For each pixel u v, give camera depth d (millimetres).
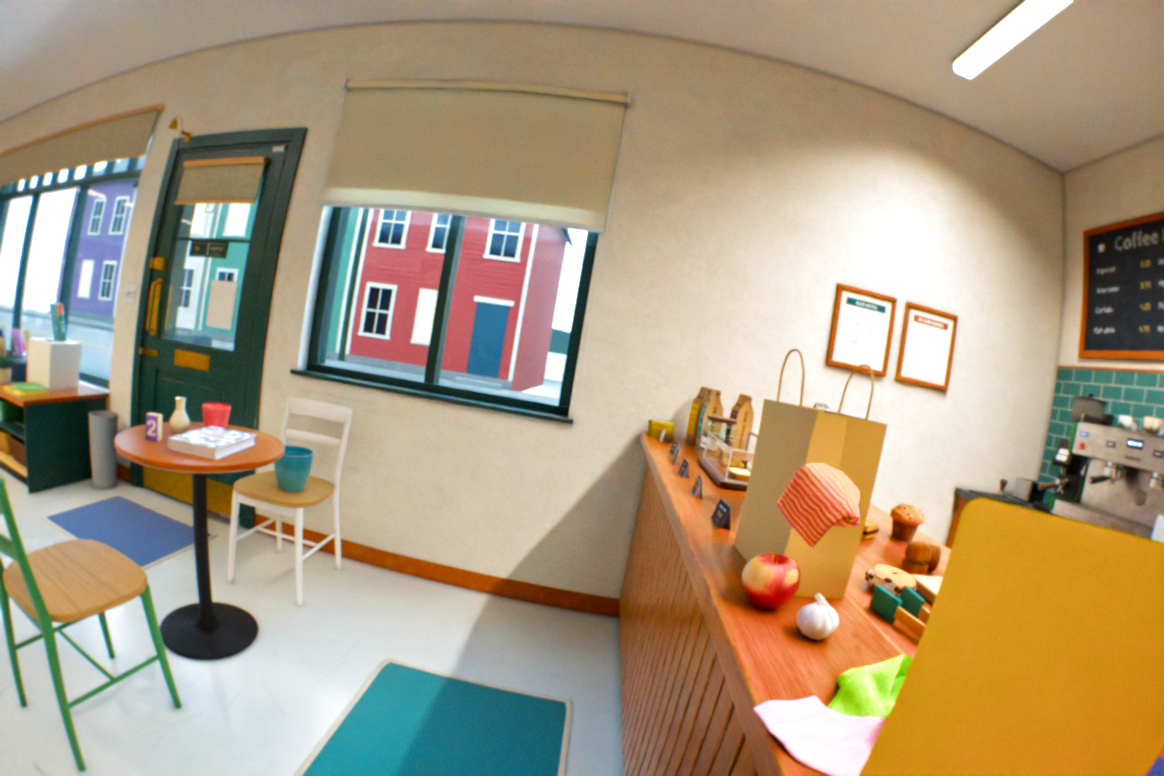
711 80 2087
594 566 2311
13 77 1703
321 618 1794
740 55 2065
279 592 1886
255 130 2195
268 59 2170
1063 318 2056
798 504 491
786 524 653
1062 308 2065
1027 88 1499
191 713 1058
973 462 2173
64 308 2501
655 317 2200
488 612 2166
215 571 1873
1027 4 1011
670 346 2208
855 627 559
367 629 1810
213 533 2200
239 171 2207
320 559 2287
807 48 1894
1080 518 1357
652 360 2217
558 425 2262
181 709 1053
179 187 2261
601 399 2243
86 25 1518
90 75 2106
